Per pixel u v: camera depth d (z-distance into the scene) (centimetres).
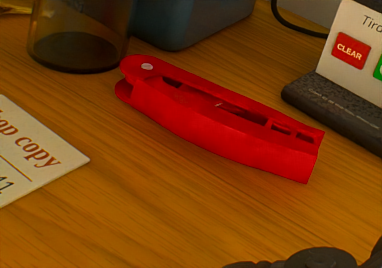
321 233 25.4
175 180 25.5
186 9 37.0
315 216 26.4
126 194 23.6
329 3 58.0
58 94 29.1
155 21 37.5
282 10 57.4
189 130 28.2
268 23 51.8
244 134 27.8
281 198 26.9
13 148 23.8
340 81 39.6
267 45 46.2
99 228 21.3
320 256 9.1
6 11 35.3
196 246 22.1
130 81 29.8
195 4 37.7
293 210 26.3
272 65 42.4
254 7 55.1
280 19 49.4
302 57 46.2
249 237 23.6
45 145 24.6
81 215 21.6
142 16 37.8
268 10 55.7
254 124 29.0
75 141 25.8
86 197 22.6
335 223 26.4
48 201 21.8
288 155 28.0
